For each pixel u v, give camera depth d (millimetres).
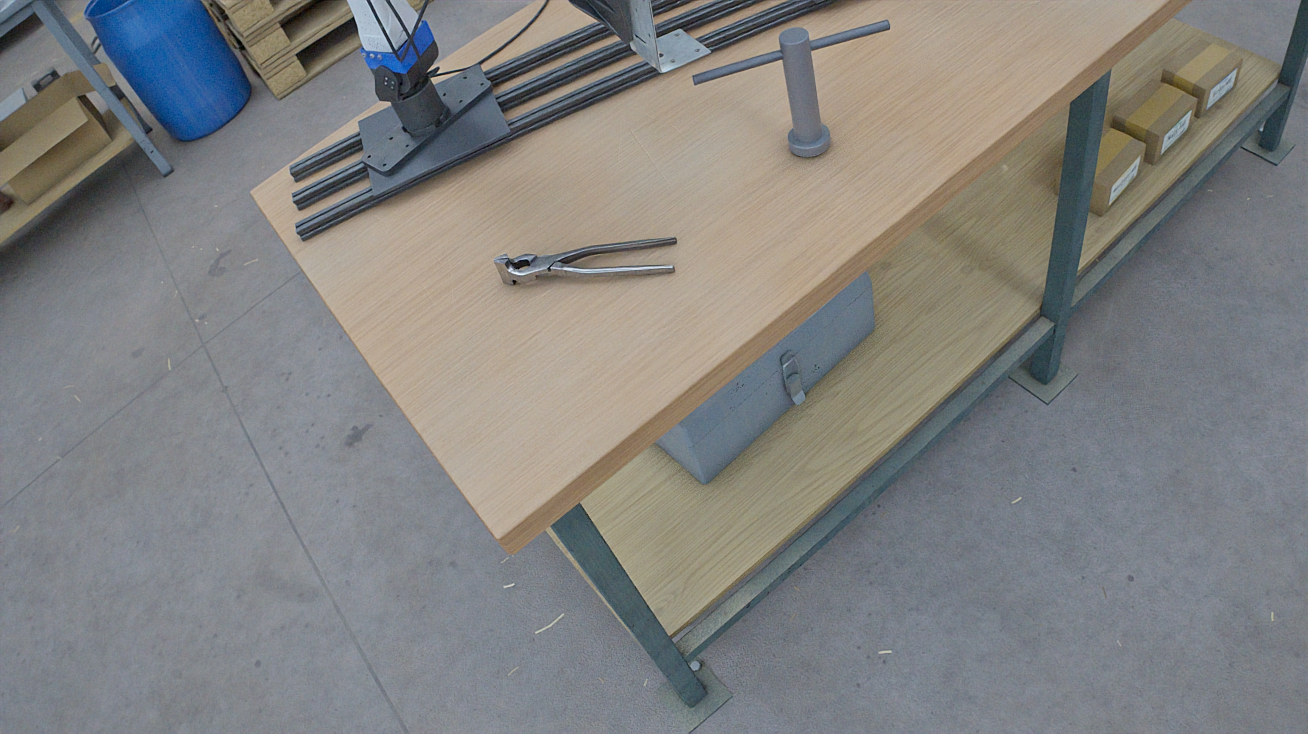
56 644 1939
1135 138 1650
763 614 1574
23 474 2332
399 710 1637
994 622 1454
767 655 1528
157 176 3097
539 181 1078
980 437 1661
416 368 947
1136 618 1388
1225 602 1357
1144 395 1616
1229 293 1689
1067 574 1465
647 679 1556
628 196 1019
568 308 940
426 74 1105
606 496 1543
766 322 863
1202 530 1437
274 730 1673
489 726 1576
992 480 1605
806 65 889
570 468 821
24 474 2331
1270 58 2042
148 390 2383
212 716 1724
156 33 2796
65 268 2918
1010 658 1412
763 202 959
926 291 1621
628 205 1010
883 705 1425
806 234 916
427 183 1137
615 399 854
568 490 819
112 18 2713
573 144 1104
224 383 2308
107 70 2985
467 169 1132
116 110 2822
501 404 887
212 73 3017
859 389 1537
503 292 979
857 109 1011
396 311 1008
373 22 998
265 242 2635
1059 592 1452
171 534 2045
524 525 809
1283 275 1677
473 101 1164
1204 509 1457
